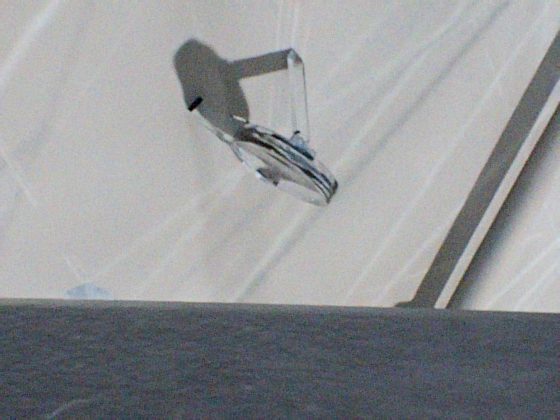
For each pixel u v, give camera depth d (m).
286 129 0.267
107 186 0.247
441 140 0.298
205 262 0.274
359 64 0.270
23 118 0.228
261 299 0.291
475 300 0.314
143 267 0.264
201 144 0.255
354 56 0.268
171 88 0.244
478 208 0.321
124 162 0.246
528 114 0.312
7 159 0.230
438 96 0.290
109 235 0.254
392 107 0.283
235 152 0.262
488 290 0.314
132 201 0.253
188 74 0.244
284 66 0.258
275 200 0.276
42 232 0.244
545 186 0.304
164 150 0.251
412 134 0.291
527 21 0.294
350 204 0.291
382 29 0.268
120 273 0.261
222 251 0.275
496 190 0.321
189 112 0.249
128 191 0.251
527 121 0.314
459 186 0.312
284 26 0.252
